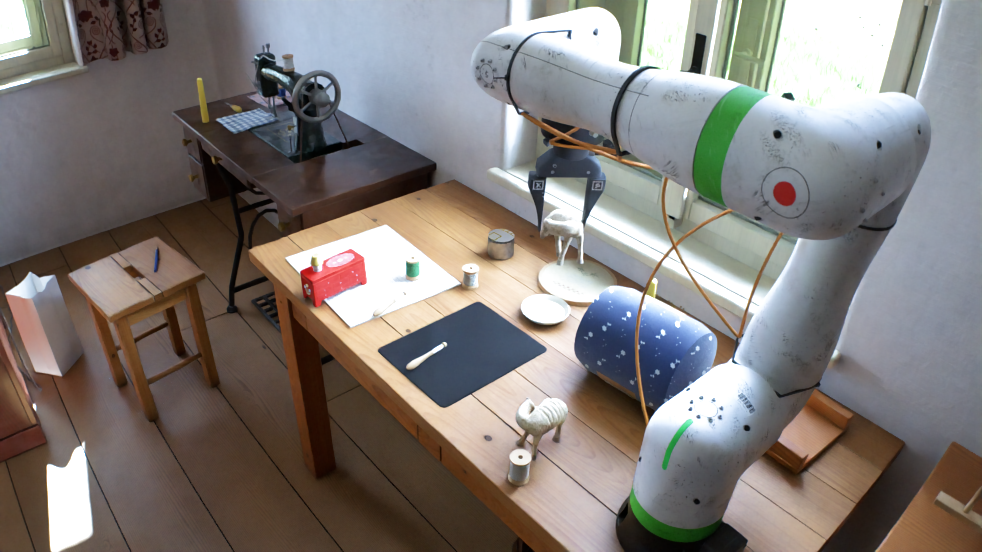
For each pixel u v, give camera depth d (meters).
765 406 0.903
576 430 1.189
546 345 1.377
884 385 1.171
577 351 1.254
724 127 0.660
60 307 2.280
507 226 1.760
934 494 0.992
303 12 2.321
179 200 3.340
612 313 1.203
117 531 1.811
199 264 2.931
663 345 1.135
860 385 1.211
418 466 2.067
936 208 1.001
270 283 2.830
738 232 1.426
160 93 3.039
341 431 2.173
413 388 1.265
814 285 0.846
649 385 1.144
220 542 1.810
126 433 2.116
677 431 0.854
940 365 1.075
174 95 3.087
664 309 1.194
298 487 1.982
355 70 2.188
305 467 2.046
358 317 1.429
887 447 1.158
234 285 2.616
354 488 1.989
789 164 0.614
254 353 2.466
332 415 2.229
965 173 0.947
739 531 1.017
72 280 2.029
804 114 0.629
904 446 1.174
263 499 1.939
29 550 1.728
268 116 2.267
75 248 3.015
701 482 0.856
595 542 1.001
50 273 2.844
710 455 0.841
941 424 1.103
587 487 1.087
